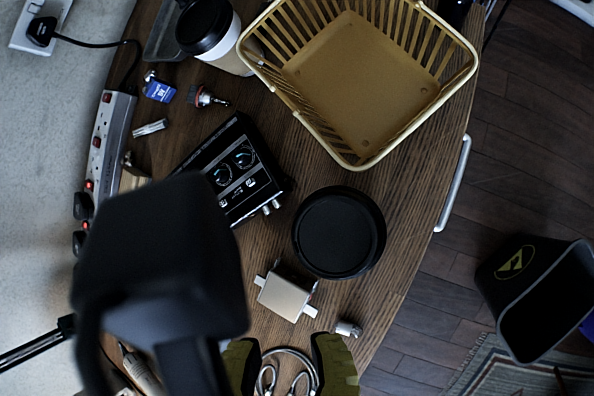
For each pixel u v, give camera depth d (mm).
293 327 290
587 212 652
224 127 270
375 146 245
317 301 279
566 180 691
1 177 252
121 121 352
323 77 261
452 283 875
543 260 511
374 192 253
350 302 266
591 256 404
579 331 642
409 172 241
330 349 134
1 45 171
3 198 263
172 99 337
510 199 788
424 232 239
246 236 304
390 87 239
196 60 320
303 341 287
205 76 315
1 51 176
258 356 146
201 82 318
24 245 320
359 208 154
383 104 242
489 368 805
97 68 377
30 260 336
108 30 359
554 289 584
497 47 754
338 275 159
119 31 383
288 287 257
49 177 355
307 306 265
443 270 886
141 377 354
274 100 284
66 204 408
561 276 584
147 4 364
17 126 261
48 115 316
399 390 949
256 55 227
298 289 254
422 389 914
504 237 800
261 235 297
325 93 261
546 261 496
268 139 288
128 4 367
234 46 217
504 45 742
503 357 784
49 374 368
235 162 250
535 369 718
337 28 251
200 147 282
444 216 303
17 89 237
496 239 812
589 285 436
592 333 490
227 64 240
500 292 585
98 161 348
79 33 306
